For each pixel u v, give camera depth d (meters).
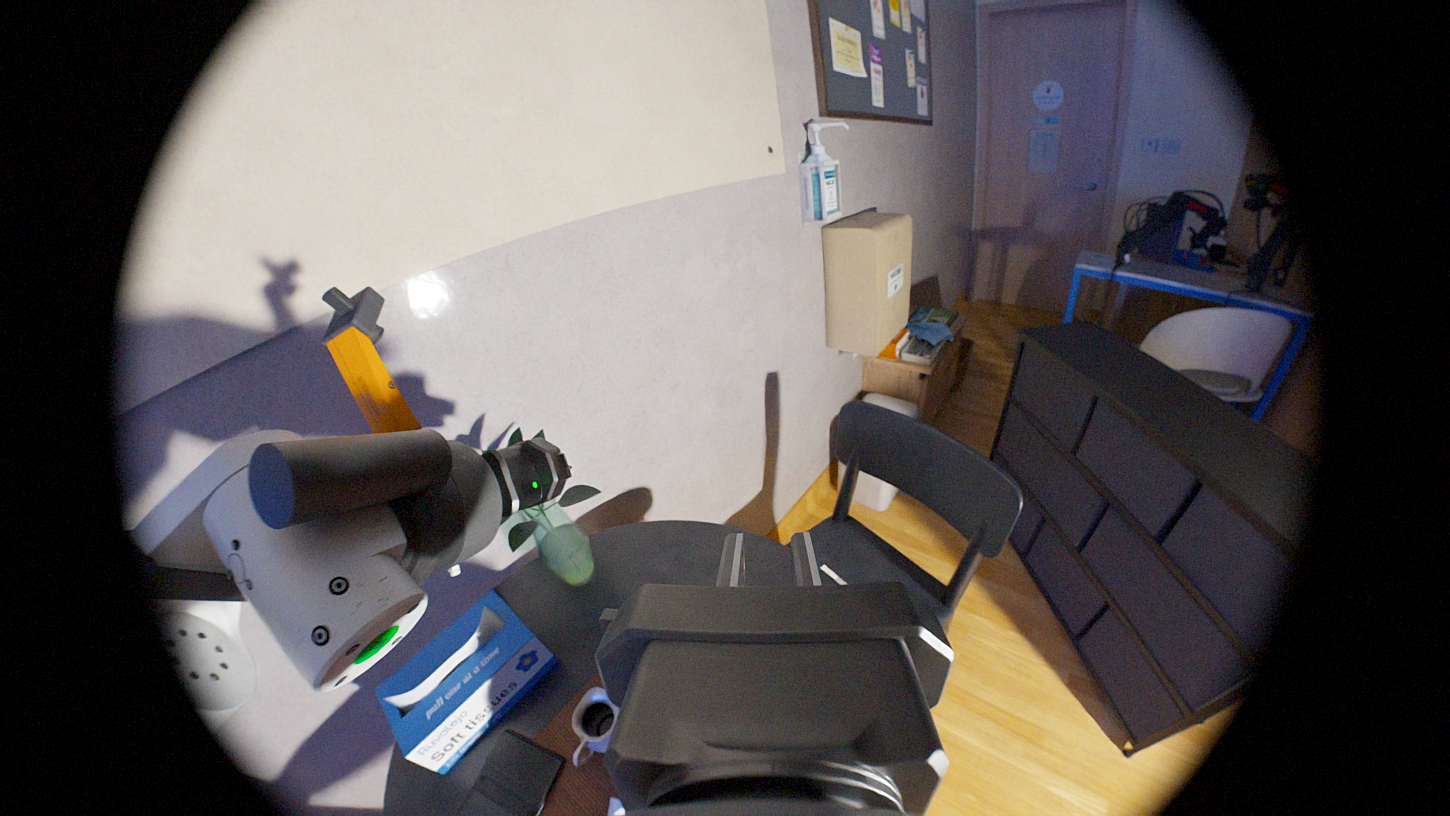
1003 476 0.608
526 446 0.318
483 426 0.578
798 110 0.931
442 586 0.572
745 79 0.764
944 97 1.786
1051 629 0.978
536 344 0.613
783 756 0.069
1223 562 0.483
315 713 0.425
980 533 0.666
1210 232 1.243
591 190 0.600
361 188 0.371
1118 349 0.901
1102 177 2.111
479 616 0.486
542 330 0.615
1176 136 1.642
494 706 0.417
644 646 0.112
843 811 0.050
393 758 0.372
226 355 0.305
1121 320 1.768
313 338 0.378
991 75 2.242
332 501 0.128
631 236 0.690
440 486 0.200
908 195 1.635
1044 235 2.576
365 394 0.216
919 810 0.074
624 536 0.689
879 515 1.516
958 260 2.690
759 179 0.895
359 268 0.395
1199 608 0.522
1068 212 2.379
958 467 0.703
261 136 0.277
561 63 0.494
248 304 0.313
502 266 0.539
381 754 0.513
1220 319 0.948
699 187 0.762
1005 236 2.787
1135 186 1.947
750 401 1.098
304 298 0.356
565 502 0.535
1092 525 0.856
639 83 0.597
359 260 0.392
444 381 0.517
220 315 0.293
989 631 1.033
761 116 0.831
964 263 2.889
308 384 0.384
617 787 0.080
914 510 1.501
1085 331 1.011
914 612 0.112
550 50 0.476
